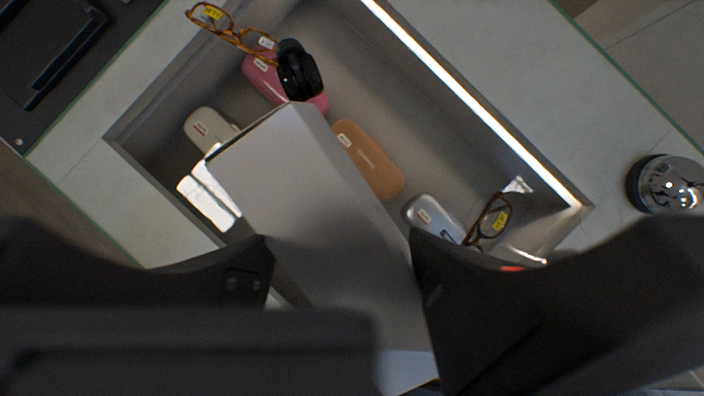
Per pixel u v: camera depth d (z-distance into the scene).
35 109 0.428
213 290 0.082
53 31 0.414
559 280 0.052
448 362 0.104
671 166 0.392
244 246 0.107
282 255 0.130
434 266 0.113
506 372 0.070
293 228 0.126
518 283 0.064
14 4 0.404
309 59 0.372
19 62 0.416
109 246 1.366
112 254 1.367
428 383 0.427
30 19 0.414
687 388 0.174
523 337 0.062
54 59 0.402
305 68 0.370
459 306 0.092
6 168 1.351
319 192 0.121
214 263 0.085
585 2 1.339
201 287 0.076
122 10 0.424
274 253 0.130
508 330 0.067
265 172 0.120
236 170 0.120
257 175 0.121
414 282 0.131
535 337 0.059
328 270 0.131
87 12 0.391
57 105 0.428
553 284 0.054
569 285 0.050
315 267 0.130
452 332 0.099
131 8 0.424
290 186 0.121
